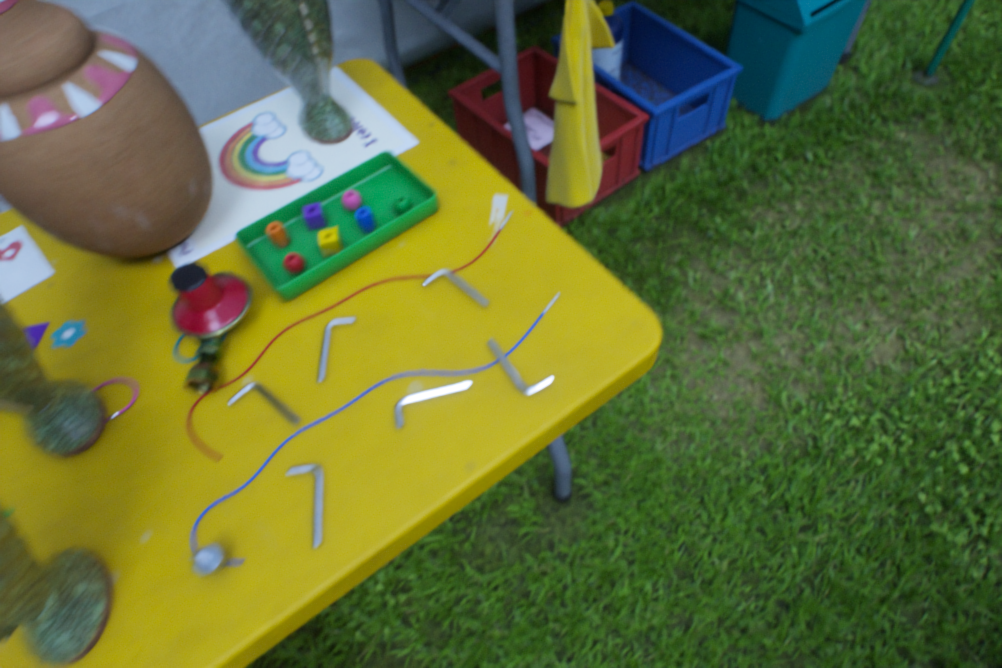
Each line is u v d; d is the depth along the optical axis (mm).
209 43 1193
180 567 455
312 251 624
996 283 1151
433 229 634
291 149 720
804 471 955
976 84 1476
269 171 701
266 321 580
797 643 837
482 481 490
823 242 1226
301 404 527
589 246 1237
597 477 975
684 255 1230
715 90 1305
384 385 532
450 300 580
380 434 506
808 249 1211
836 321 1120
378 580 917
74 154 482
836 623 840
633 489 970
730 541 918
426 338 558
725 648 836
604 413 1049
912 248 1205
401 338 559
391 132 727
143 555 462
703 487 966
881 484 938
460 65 1655
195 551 427
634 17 1484
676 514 945
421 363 543
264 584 444
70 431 499
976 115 1393
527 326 558
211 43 1195
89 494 492
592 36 794
